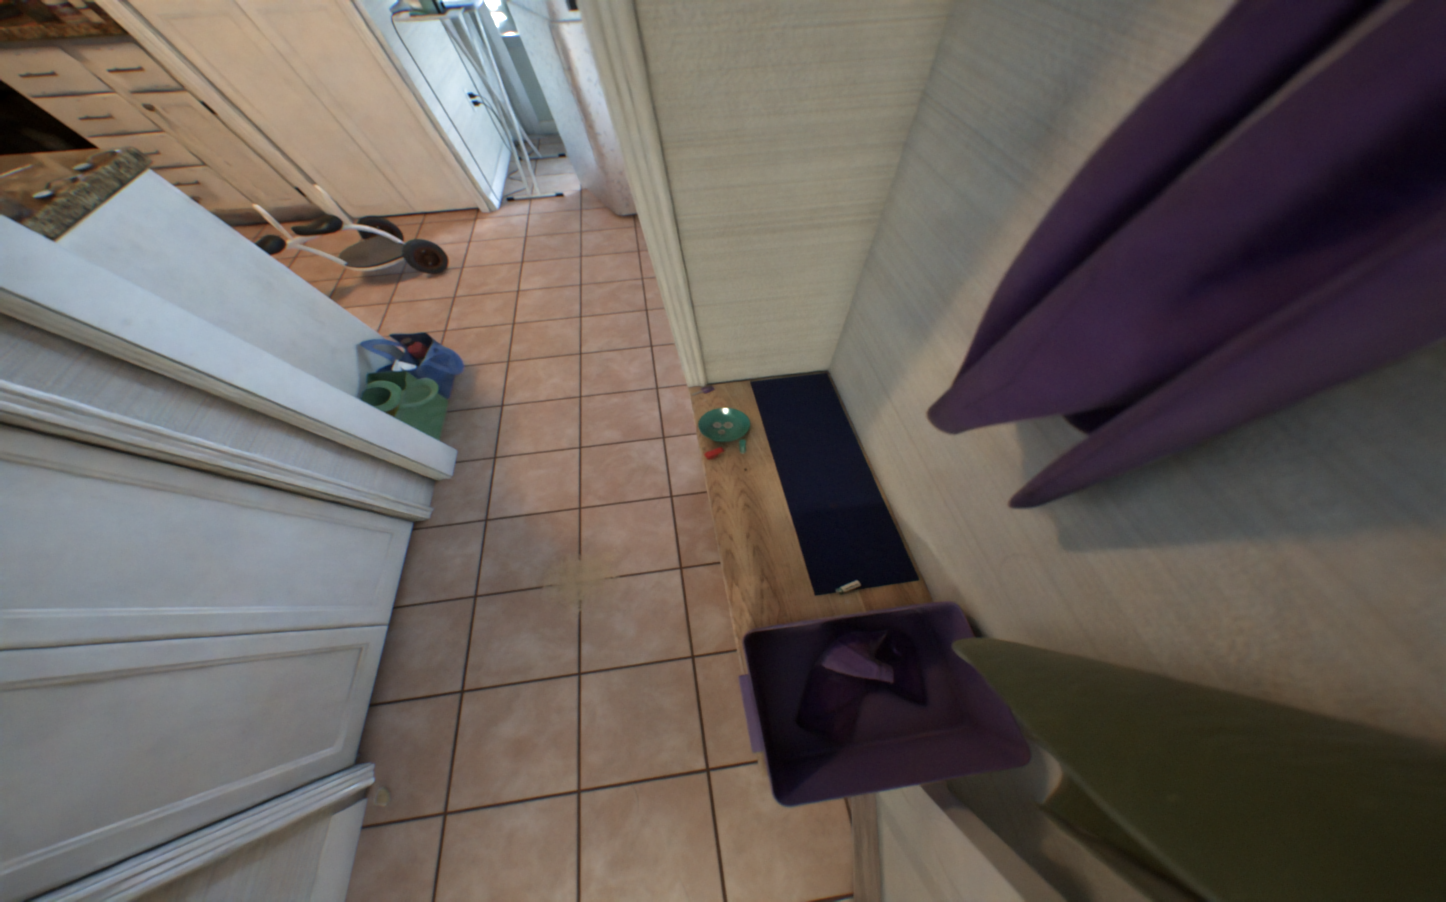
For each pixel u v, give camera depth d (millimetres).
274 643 865
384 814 939
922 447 682
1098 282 226
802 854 890
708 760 983
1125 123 207
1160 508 326
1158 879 351
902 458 765
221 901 691
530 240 2246
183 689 721
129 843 623
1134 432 240
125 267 850
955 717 656
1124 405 311
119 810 625
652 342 1783
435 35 2140
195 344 776
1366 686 235
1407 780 156
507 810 939
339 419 1043
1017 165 388
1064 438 401
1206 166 180
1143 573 351
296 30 1647
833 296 821
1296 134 152
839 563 799
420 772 980
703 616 1162
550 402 1607
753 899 854
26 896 533
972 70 416
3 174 841
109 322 667
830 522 846
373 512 1178
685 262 690
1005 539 522
